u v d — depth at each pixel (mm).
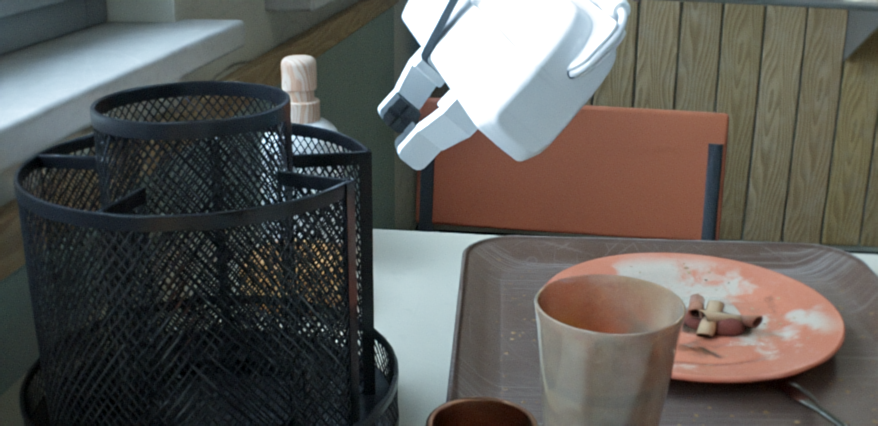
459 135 521
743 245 886
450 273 863
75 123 688
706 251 882
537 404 642
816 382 669
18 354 735
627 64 2606
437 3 586
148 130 499
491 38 502
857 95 2552
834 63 2534
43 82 726
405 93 579
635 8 2556
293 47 1421
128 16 1037
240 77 1195
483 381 663
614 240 892
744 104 2600
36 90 698
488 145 1293
